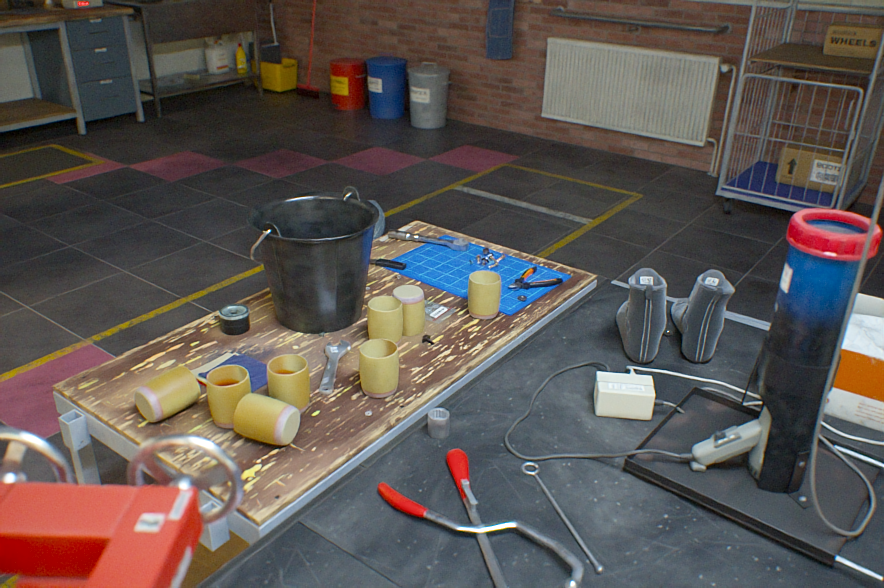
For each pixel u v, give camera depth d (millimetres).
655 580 1212
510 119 6425
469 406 1617
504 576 1213
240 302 1994
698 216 4788
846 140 4959
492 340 1841
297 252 1722
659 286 1682
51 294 3729
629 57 5519
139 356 1754
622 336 1853
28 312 3567
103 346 3310
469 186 5223
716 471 1421
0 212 4663
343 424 1539
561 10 5809
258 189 5104
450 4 6395
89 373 1690
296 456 1449
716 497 1359
